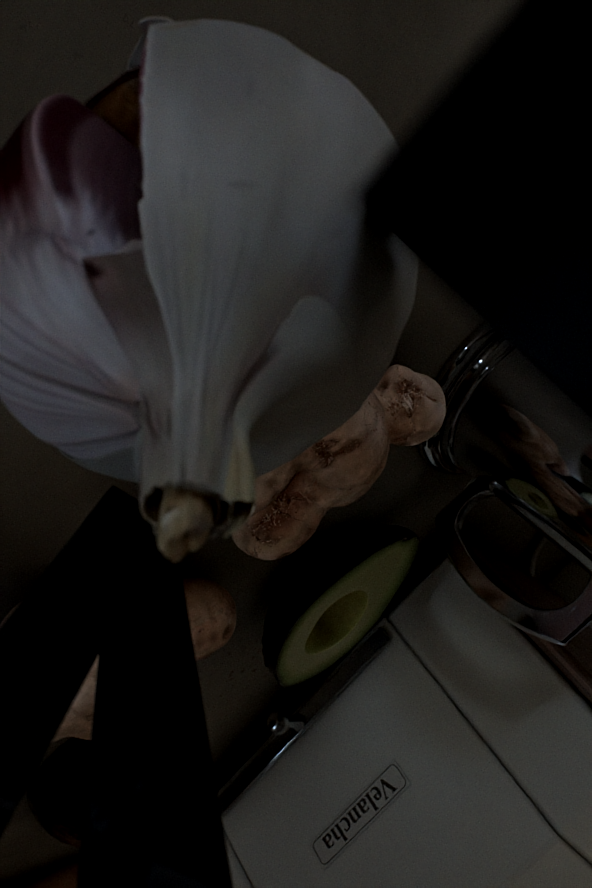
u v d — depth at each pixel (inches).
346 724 17.56
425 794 16.16
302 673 15.38
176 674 3.68
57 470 10.57
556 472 12.88
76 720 11.93
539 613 13.52
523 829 14.97
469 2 9.49
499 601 13.94
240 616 15.65
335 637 15.65
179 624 3.89
